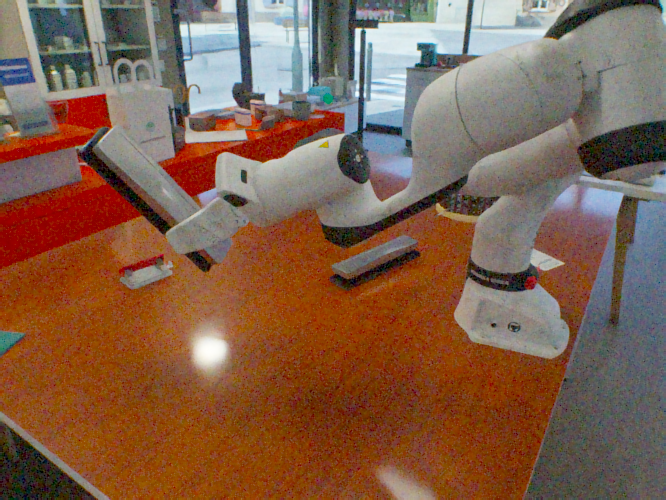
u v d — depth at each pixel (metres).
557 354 0.908
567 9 0.533
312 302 1.074
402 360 0.897
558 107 0.492
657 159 0.494
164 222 0.776
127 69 3.908
